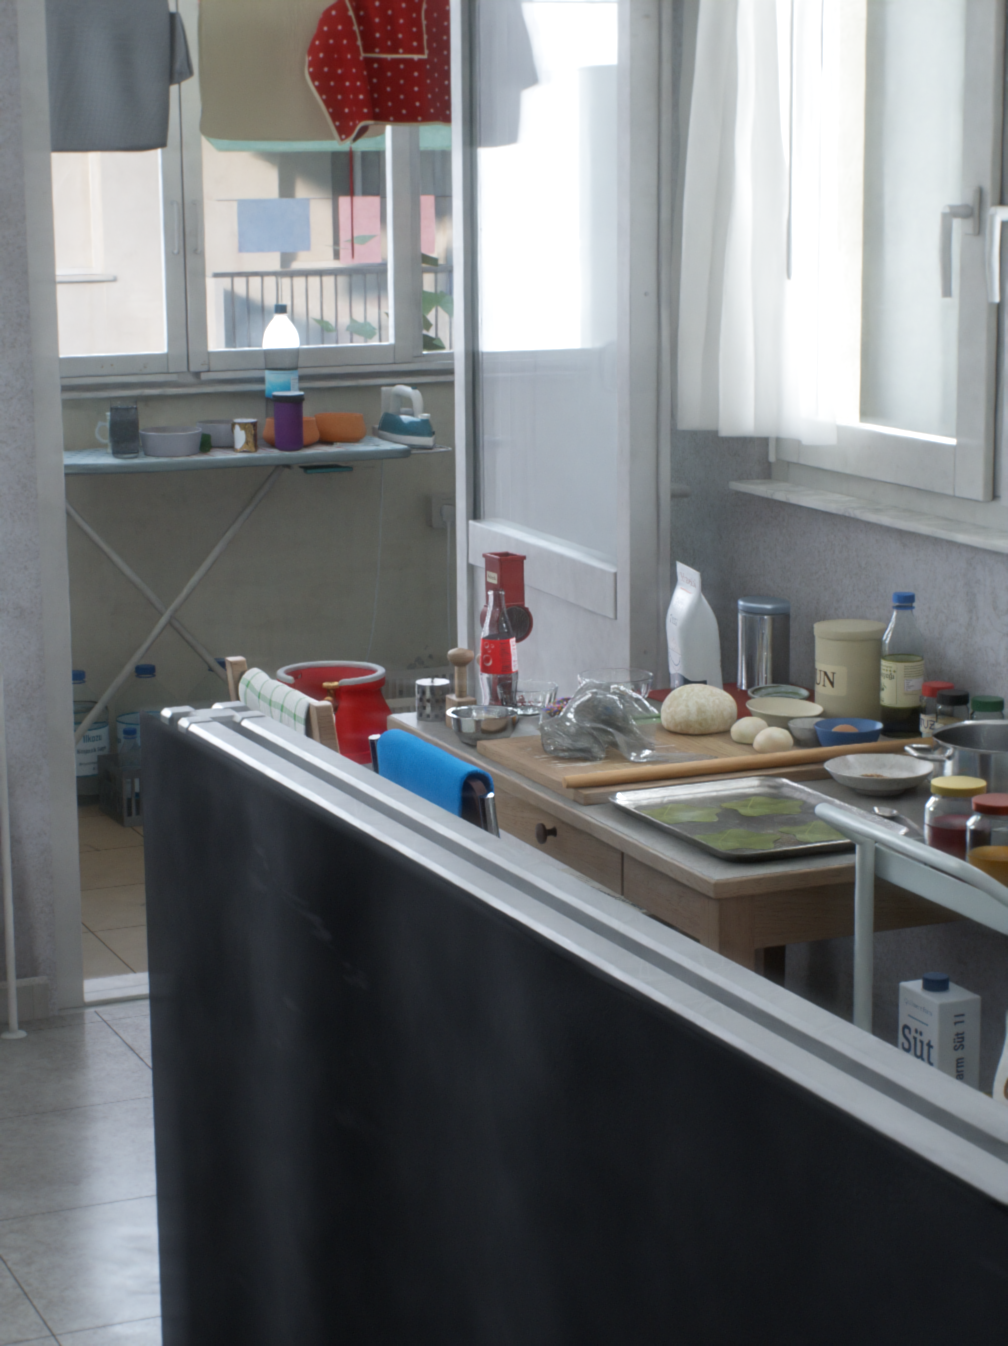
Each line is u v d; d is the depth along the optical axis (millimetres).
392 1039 796
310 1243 861
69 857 5373
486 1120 736
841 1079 594
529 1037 702
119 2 6439
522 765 3996
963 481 4191
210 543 7240
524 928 717
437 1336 786
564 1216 692
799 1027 632
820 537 4576
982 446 4137
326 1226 848
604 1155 669
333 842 818
